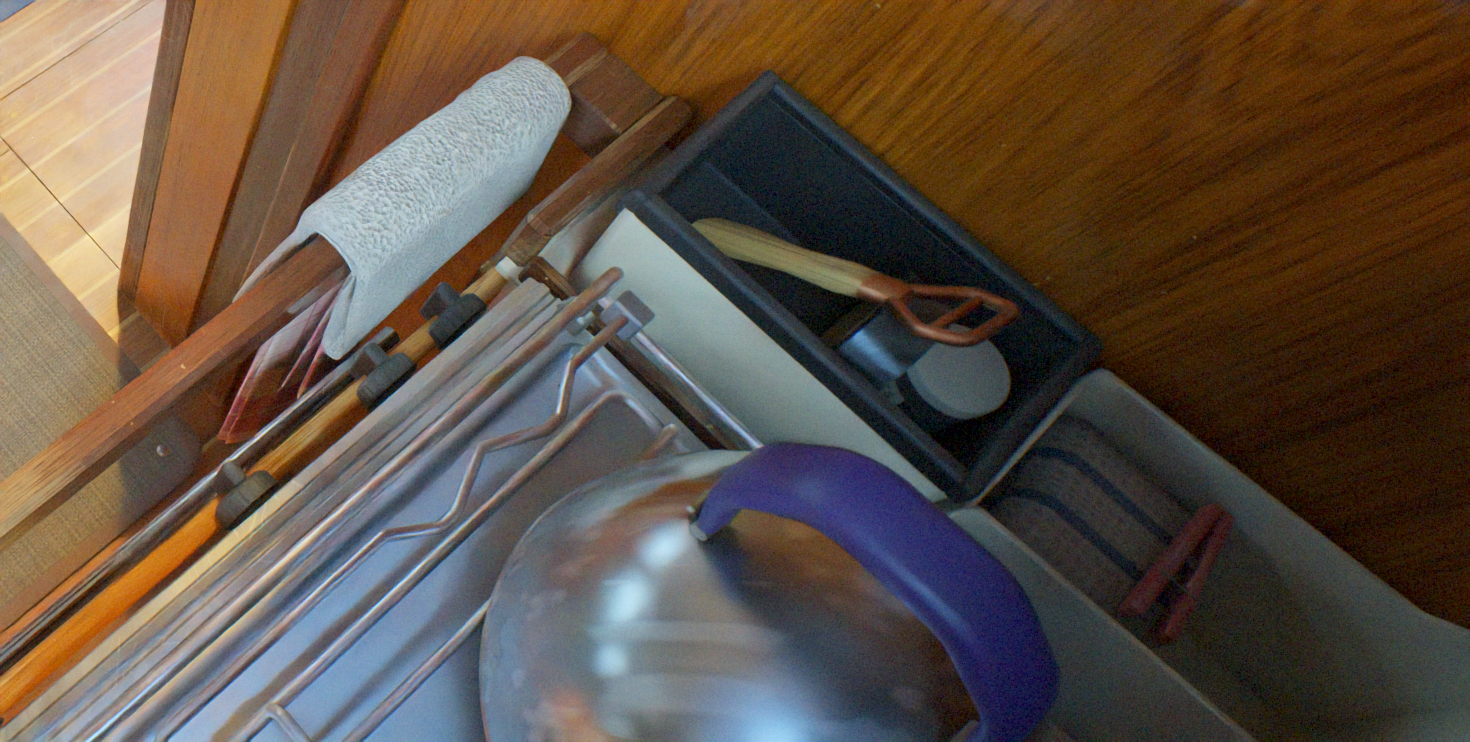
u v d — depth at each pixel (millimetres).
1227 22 491
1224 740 533
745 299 604
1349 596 570
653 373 673
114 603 630
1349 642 582
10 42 1836
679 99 725
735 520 486
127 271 1610
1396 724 576
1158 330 585
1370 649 576
